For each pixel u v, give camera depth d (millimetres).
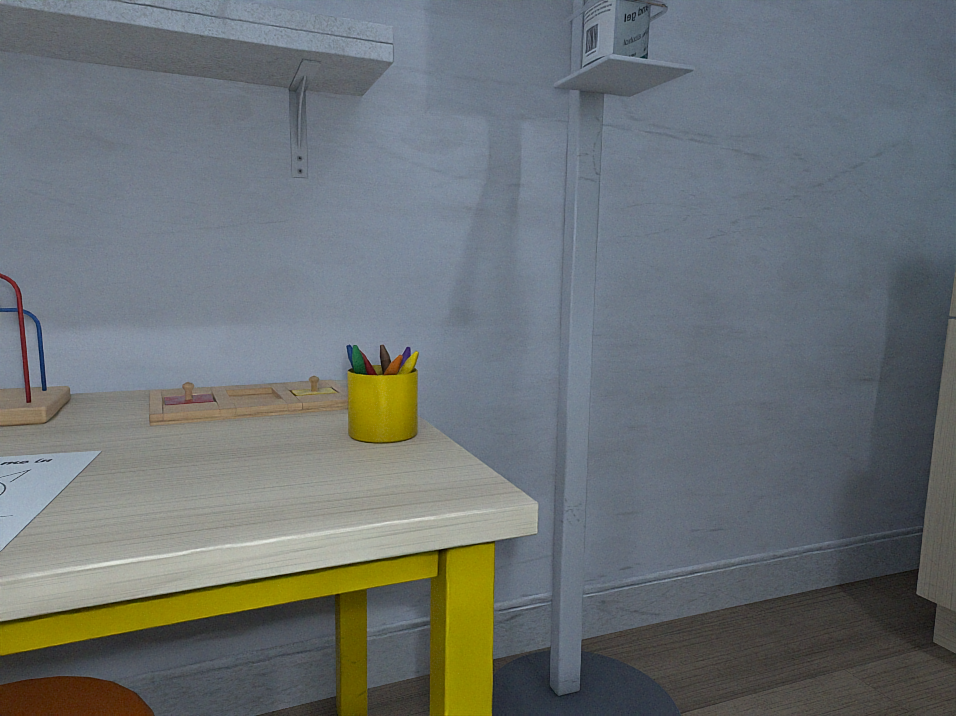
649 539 1233
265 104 881
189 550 384
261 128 884
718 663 1128
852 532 1434
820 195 1263
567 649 1005
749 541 1327
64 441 612
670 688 1059
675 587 1253
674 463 1229
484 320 1044
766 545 1346
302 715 984
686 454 1236
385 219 962
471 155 997
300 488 489
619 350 1147
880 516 1460
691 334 1200
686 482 1246
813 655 1160
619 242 1115
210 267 885
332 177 926
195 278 880
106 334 852
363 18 912
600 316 1123
